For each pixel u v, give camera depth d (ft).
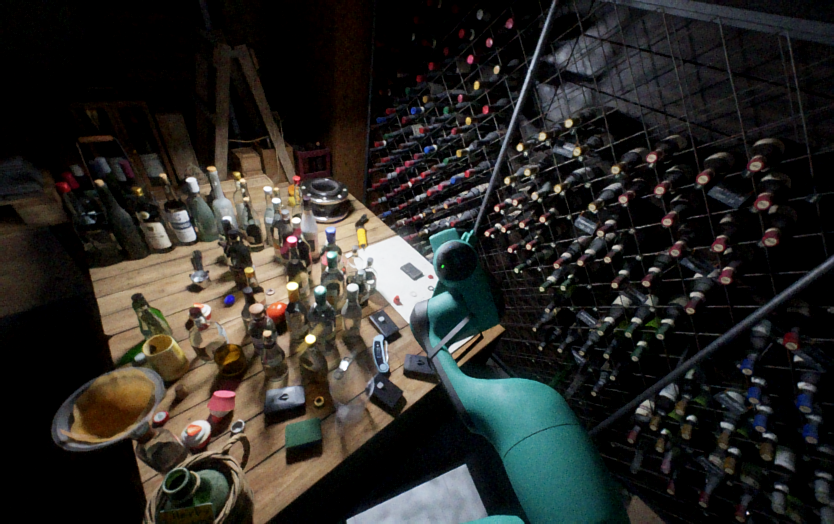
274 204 3.999
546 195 4.165
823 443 3.282
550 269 5.368
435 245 2.204
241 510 2.145
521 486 1.102
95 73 5.580
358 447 2.960
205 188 5.056
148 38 4.967
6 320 4.649
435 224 6.027
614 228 3.709
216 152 4.989
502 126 5.101
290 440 2.806
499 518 2.012
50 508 4.226
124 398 1.925
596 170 4.174
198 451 2.705
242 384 3.188
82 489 4.422
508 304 6.374
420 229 6.533
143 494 4.503
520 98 3.860
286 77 6.939
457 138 4.924
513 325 6.333
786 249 3.229
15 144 4.106
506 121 4.803
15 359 5.020
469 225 6.411
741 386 3.927
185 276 4.055
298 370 3.407
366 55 5.692
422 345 1.762
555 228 4.629
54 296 4.861
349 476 3.394
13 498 4.230
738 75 3.061
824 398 3.088
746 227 3.116
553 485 1.023
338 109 5.944
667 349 4.421
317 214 5.393
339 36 5.204
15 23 4.760
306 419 3.056
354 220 5.688
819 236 3.039
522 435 1.160
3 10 4.632
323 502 3.305
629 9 3.391
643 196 3.446
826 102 2.742
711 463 3.760
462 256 1.701
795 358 3.232
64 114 5.619
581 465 1.045
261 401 3.101
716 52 3.113
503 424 1.233
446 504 3.000
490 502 5.231
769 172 2.995
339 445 2.942
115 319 3.447
